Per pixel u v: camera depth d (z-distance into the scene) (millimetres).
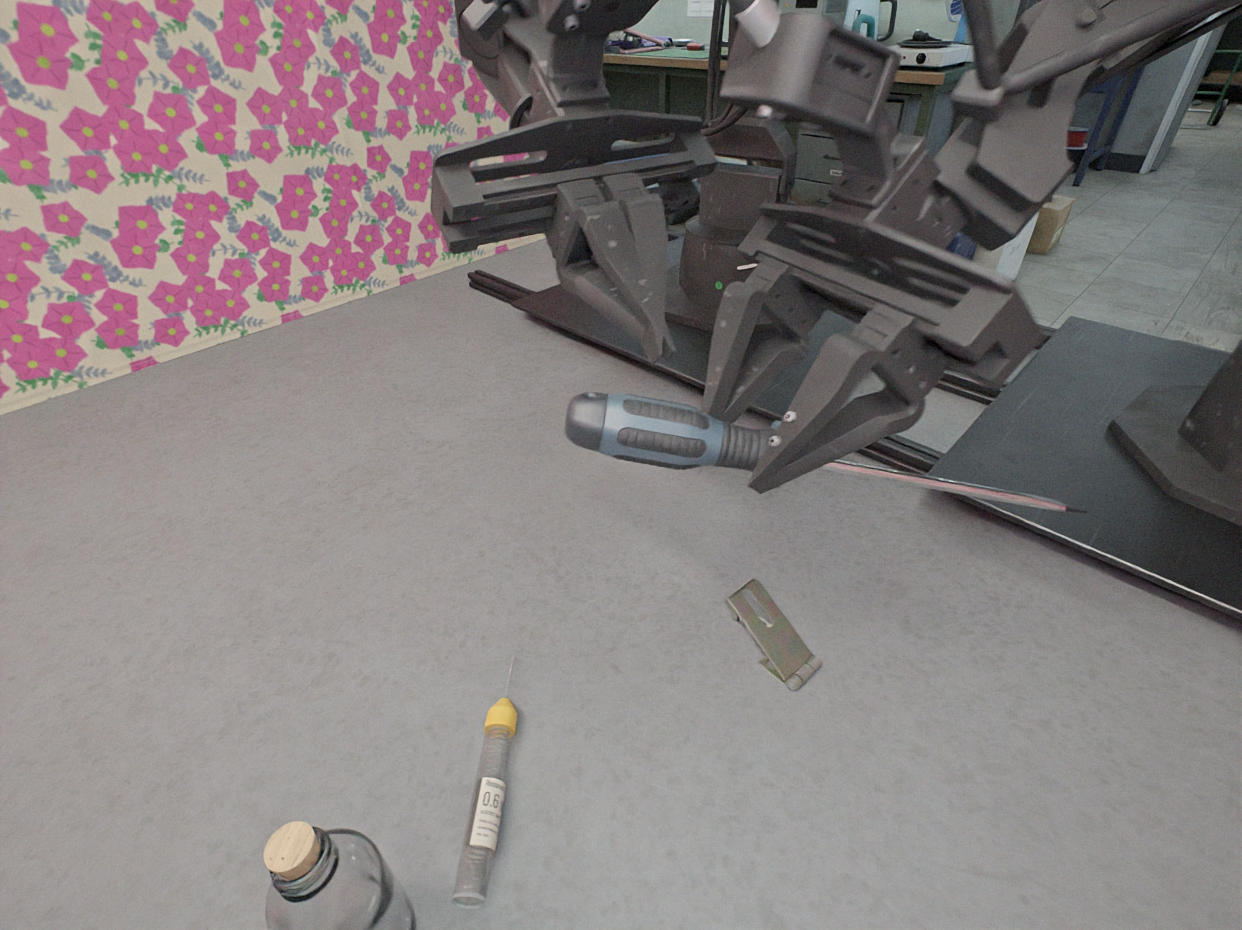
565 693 357
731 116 590
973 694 351
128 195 619
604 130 306
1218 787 308
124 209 621
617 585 421
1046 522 422
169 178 637
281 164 703
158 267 660
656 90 3673
